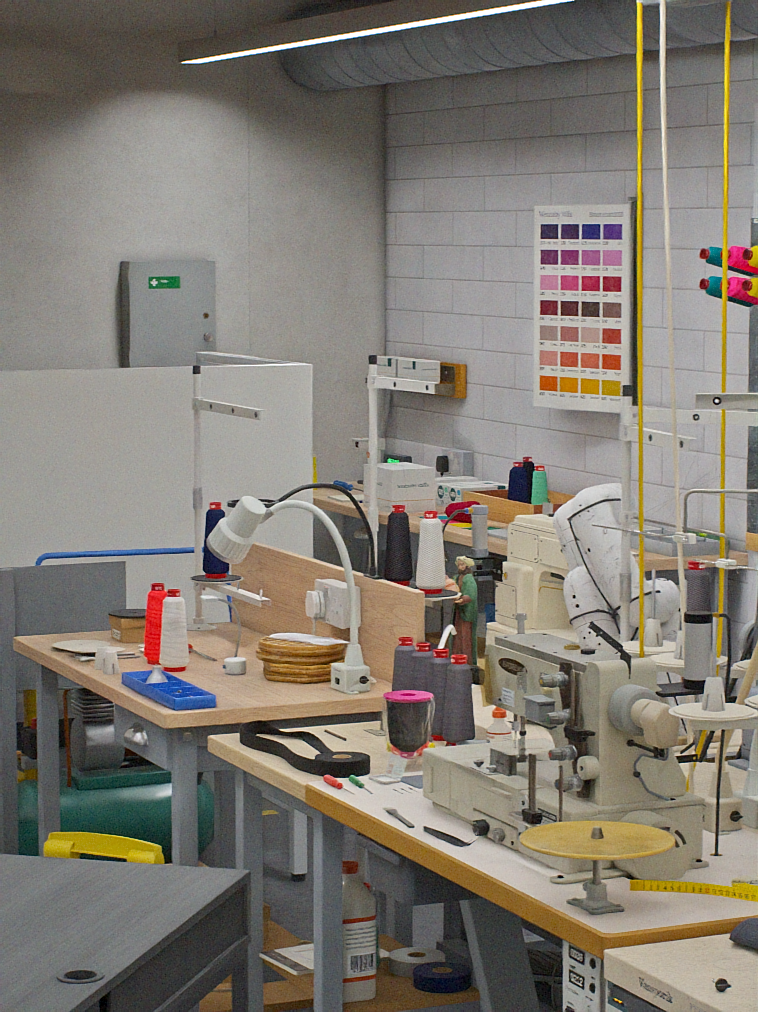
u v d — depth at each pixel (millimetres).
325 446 8920
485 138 8207
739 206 6864
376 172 8899
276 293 8792
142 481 6547
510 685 4041
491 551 7167
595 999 3594
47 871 3855
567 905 3609
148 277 8517
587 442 7682
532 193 7929
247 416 5577
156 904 3666
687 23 6390
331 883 4522
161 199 8594
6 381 6380
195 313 8596
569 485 7796
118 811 6248
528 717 3928
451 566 7470
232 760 4777
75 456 6470
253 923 4885
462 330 8418
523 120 7962
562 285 7589
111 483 6515
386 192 8912
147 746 5082
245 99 8680
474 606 5580
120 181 8530
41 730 5793
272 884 6818
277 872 6945
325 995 4538
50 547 6467
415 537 7687
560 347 7615
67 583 6075
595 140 7557
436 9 6607
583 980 3620
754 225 6676
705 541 6898
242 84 8670
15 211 8396
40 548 6457
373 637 5291
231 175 8686
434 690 4834
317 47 8410
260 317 8777
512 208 8057
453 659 4769
